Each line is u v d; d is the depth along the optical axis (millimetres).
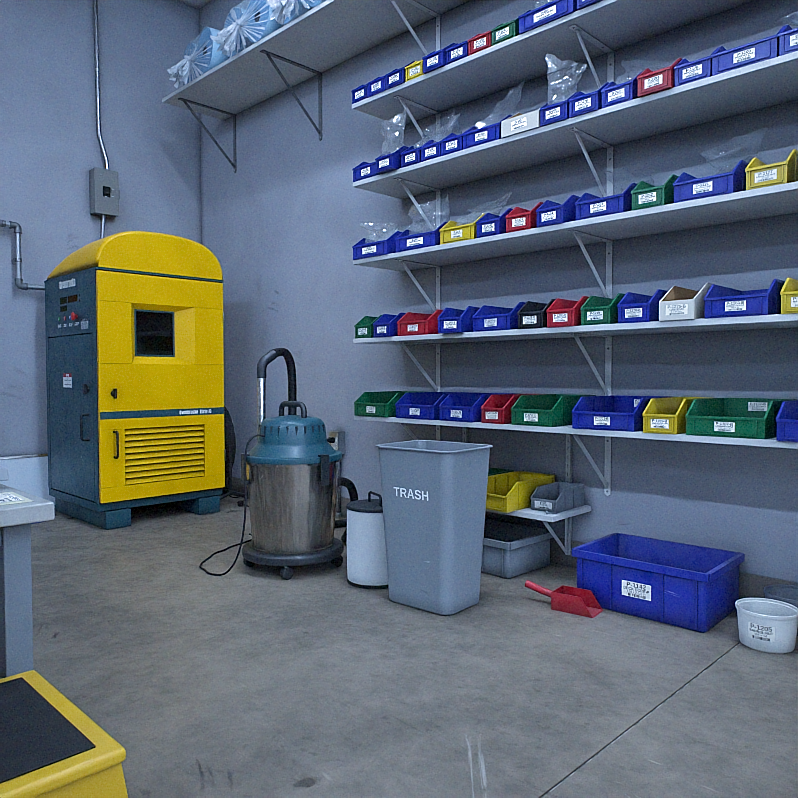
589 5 2181
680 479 2317
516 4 2728
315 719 1459
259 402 2750
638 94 2064
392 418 2846
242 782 1234
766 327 2059
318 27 3110
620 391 2460
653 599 2031
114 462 3263
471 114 2898
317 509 2499
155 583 2415
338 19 3041
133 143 4129
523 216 2374
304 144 3690
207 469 3610
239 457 4210
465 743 1363
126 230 4110
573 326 2248
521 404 2464
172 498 3500
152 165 4216
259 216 3999
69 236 3882
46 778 853
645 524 2407
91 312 3238
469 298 2930
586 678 1653
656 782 1231
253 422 4094
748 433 1883
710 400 2119
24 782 843
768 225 2109
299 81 3682
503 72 2619
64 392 3502
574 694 1570
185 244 3496
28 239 3732
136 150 4143
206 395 3597
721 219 2137
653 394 2375
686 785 1222
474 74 2636
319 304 3634
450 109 2977
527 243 2521
